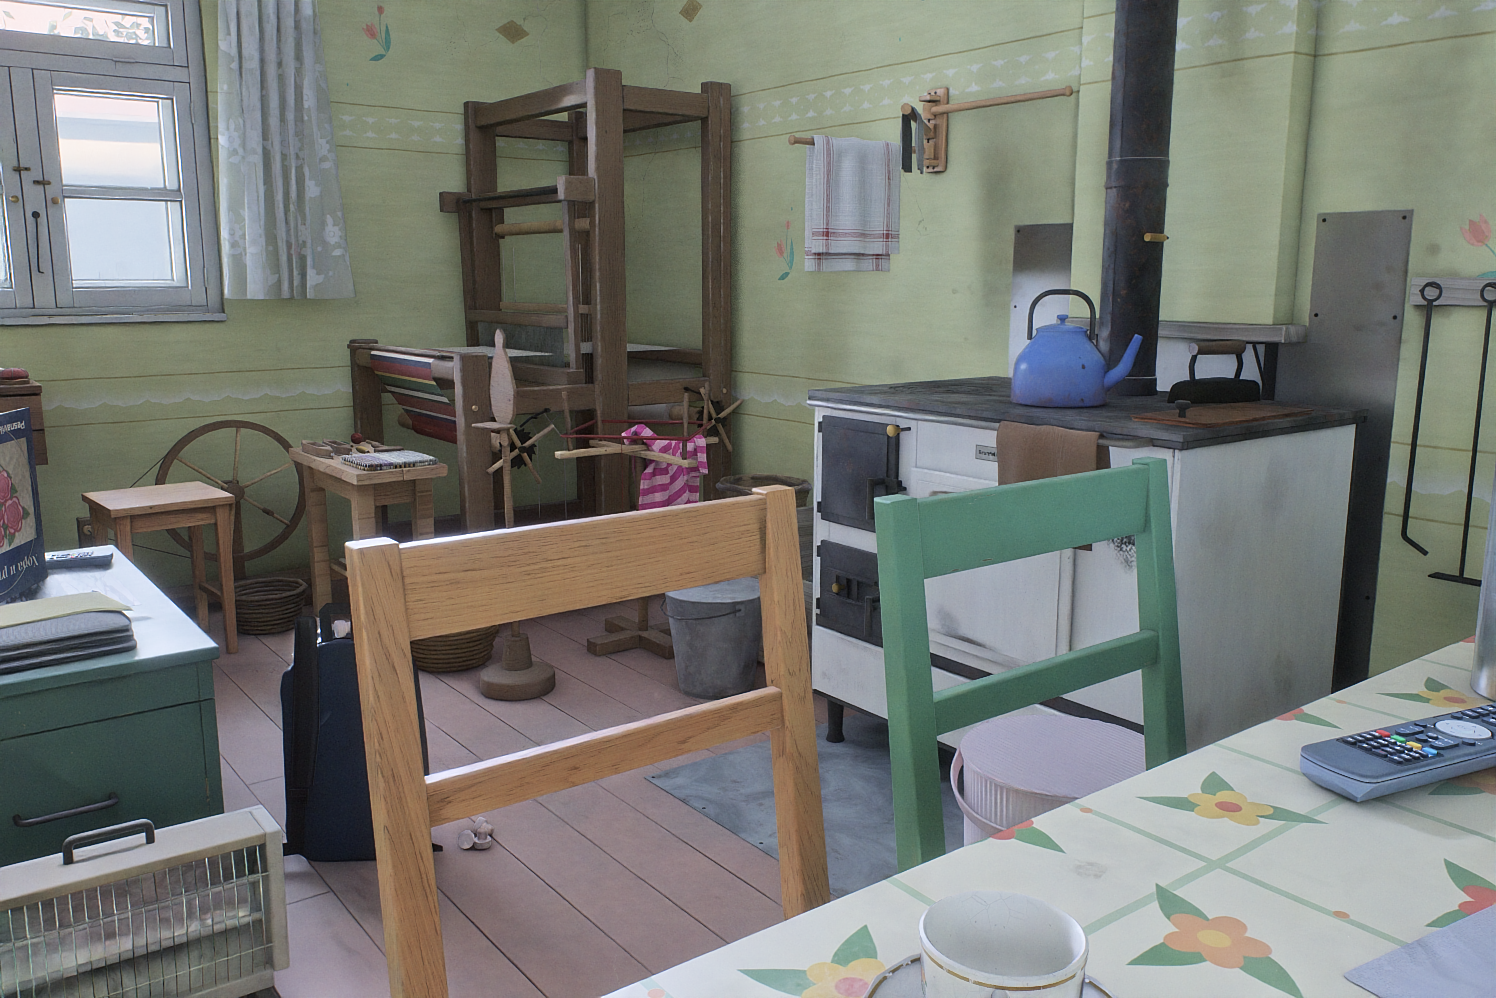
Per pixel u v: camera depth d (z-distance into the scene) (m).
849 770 2.558
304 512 4.097
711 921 1.965
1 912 1.529
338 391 4.108
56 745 1.685
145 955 1.677
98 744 1.718
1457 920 0.560
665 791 2.459
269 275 3.855
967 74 3.031
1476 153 2.124
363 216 4.074
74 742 1.698
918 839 1.027
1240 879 0.598
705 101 3.700
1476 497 2.186
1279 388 2.461
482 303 4.259
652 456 3.266
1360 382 2.329
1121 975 0.516
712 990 0.505
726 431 3.927
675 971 0.518
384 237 4.128
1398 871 0.606
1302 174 2.366
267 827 1.705
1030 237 2.927
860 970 0.519
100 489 3.705
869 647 2.531
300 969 1.828
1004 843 0.635
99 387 3.663
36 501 2.144
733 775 2.532
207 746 1.811
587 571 0.952
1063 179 2.833
